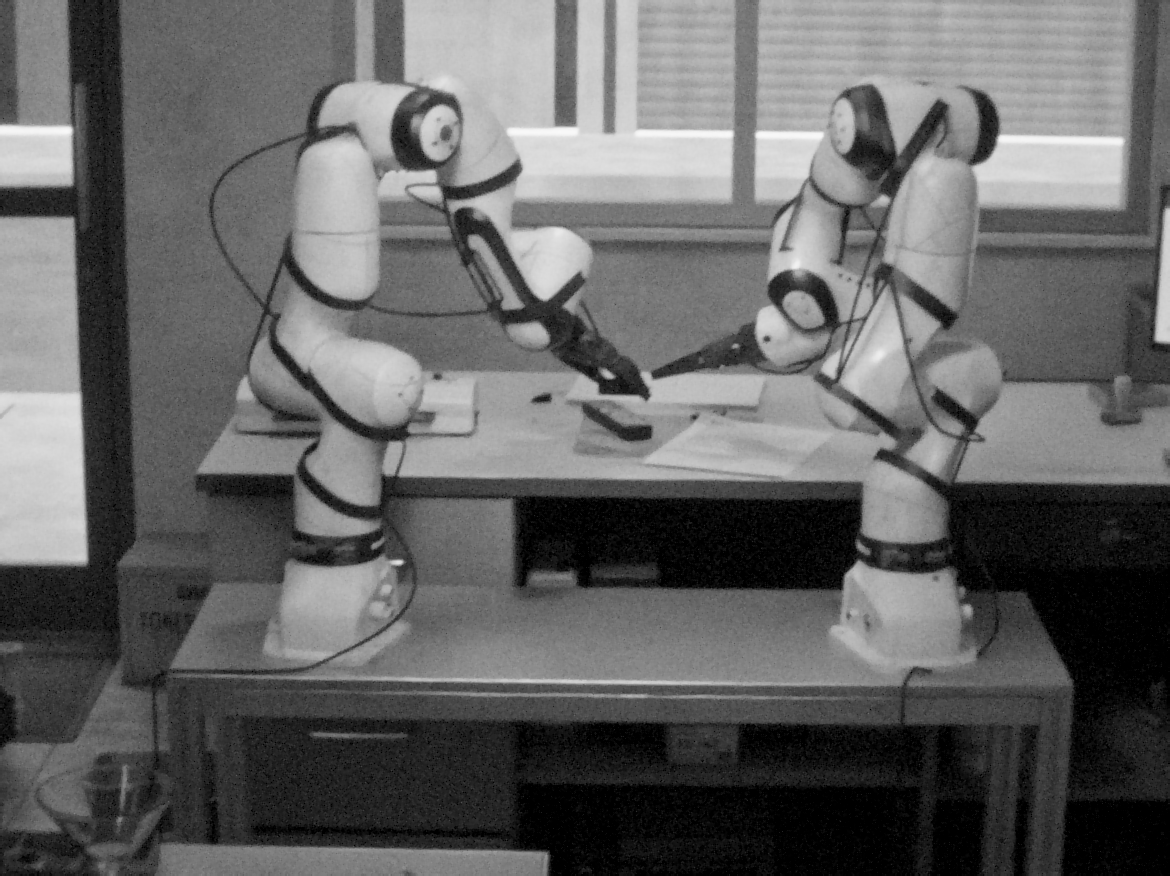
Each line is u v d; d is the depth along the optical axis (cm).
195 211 531.9
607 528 390.5
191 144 528.4
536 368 538.8
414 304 535.9
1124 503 347.5
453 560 350.1
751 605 334.1
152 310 537.3
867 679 305.0
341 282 307.0
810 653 314.6
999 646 317.5
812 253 339.3
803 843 421.9
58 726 500.4
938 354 311.1
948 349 312.4
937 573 313.7
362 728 356.4
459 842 360.4
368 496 315.1
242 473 346.8
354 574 313.8
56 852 239.7
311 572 313.7
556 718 305.3
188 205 531.6
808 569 414.2
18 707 480.1
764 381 406.5
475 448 361.1
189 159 529.2
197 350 539.3
